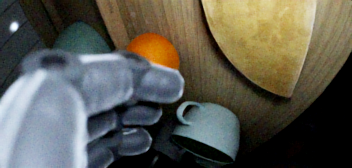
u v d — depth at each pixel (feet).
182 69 0.600
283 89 0.284
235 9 0.224
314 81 0.290
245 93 0.511
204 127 0.533
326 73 0.243
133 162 3.072
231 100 0.590
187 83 0.661
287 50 0.214
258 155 4.020
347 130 2.328
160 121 1.409
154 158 2.240
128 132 0.227
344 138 2.505
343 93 1.990
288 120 0.476
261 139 0.713
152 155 2.273
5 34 0.524
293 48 0.202
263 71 0.288
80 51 0.589
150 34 0.449
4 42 0.536
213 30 0.288
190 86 0.668
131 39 0.609
